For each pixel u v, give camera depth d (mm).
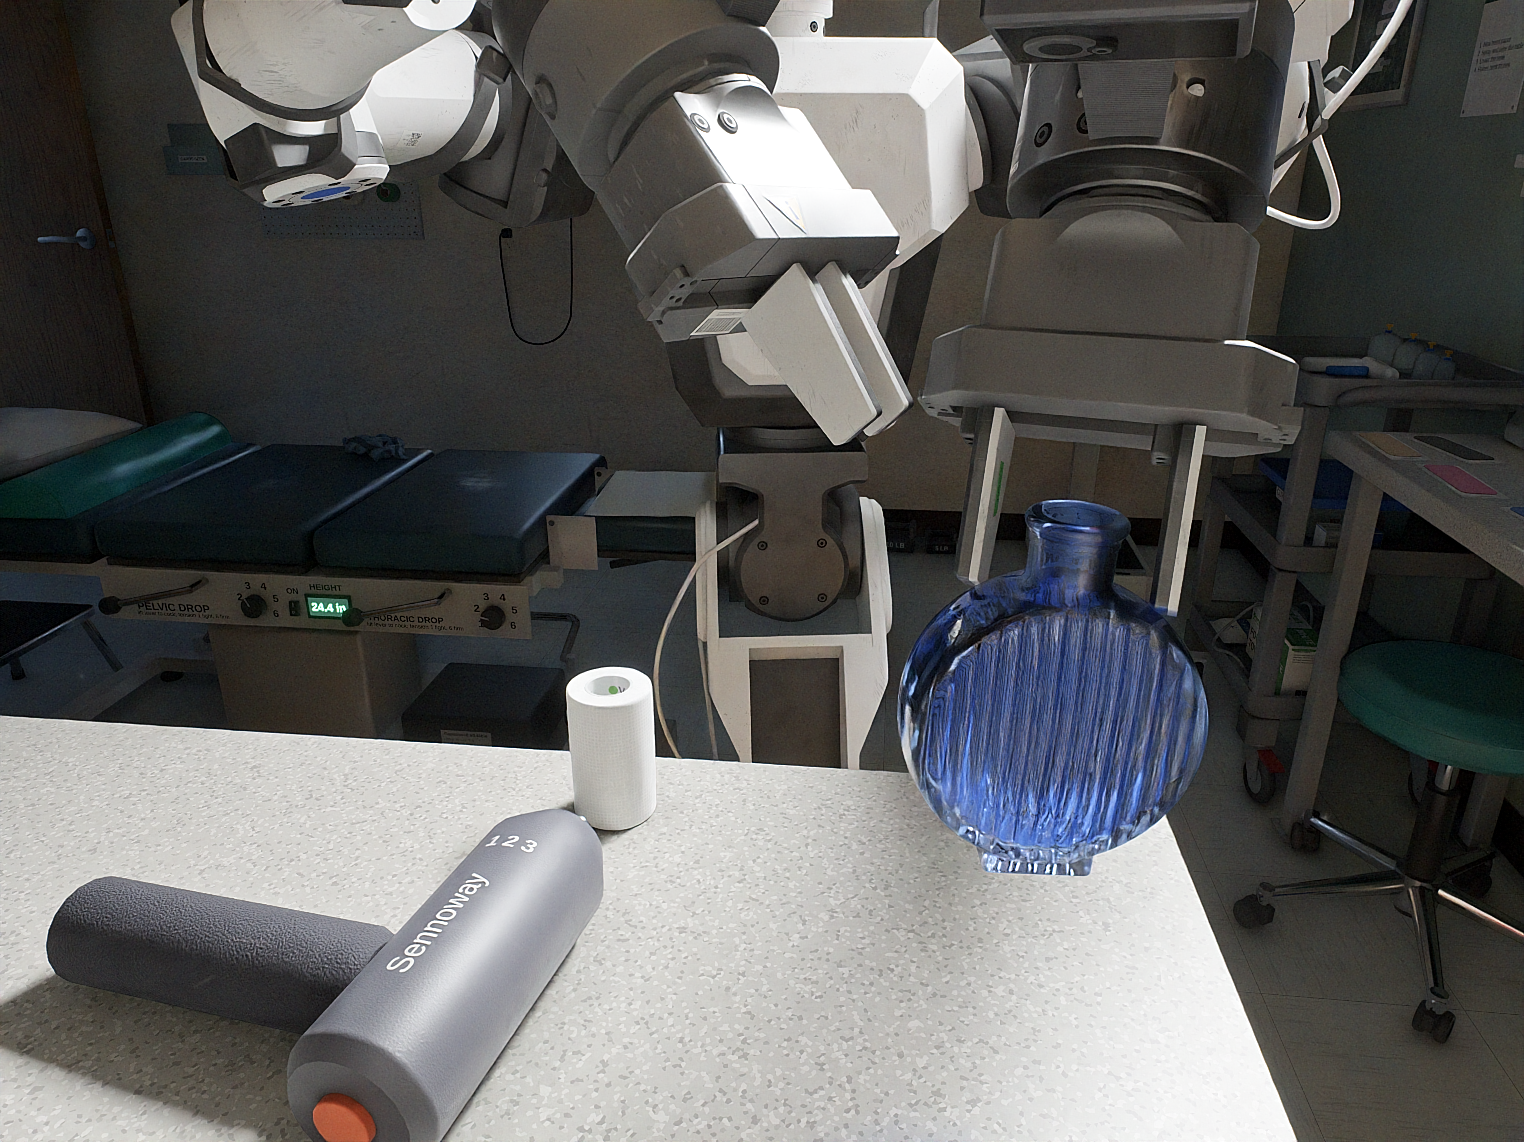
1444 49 2336
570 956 459
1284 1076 1504
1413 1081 1496
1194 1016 427
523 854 432
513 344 3597
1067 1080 397
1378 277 2610
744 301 374
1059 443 3501
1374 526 1799
